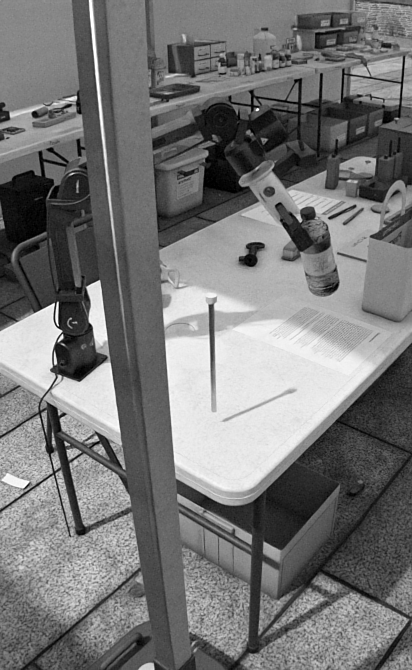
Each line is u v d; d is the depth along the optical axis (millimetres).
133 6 432
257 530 1277
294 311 1528
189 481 1107
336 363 1346
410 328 1457
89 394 1275
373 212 2054
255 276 1683
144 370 596
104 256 544
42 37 3620
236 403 1242
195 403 1245
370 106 5698
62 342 1289
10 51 3491
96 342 1433
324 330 1455
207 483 1074
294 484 1886
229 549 1714
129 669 1378
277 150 4524
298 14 5497
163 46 4394
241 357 1373
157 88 3738
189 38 4219
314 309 1535
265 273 1697
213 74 4272
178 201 3952
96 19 425
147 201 520
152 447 650
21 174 3554
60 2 3618
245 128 1088
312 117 5368
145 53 459
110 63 439
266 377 1311
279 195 1147
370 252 1438
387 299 1468
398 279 1422
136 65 457
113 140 472
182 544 1863
